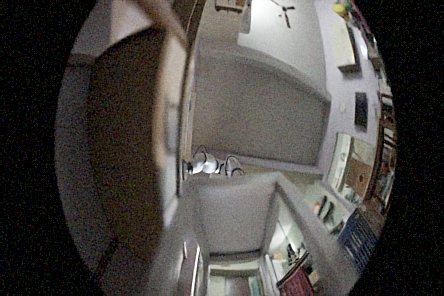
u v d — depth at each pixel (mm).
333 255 70
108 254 187
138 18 337
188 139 1623
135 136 216
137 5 66
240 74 2381
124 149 221
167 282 85
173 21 168
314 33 2011
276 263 1479
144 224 275
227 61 2311
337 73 1743
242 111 2552
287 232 3494
